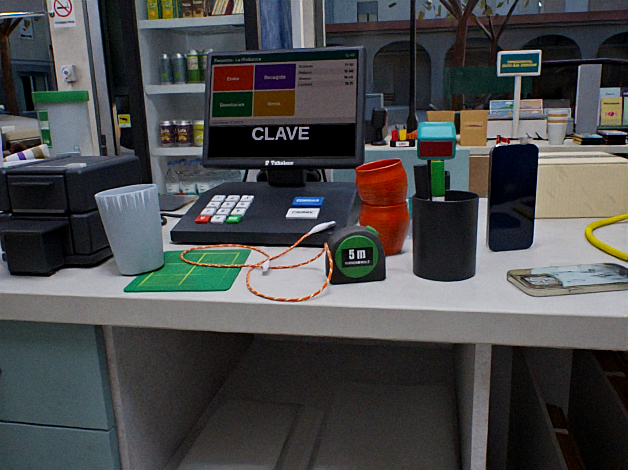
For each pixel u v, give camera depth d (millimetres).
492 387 1303
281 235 883
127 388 797
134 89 2418
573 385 1237
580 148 2154
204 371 1073
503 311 615
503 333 620
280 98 1043
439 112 2252
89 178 789
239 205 970
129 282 743
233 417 1037
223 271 768
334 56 1030
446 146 976
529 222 827
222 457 924
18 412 790
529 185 814
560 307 619
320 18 3838
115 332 764
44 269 768
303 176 1072
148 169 2501
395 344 1319
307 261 776
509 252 826
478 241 889
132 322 699
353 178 1248
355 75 1021
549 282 697
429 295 666
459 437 962
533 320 611
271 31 2464
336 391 1104
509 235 826
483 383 682
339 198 979
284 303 658
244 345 1305
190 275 756
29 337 756
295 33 2669
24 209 798
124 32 2367
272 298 664
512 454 1247
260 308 664
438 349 1297
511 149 797
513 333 618
